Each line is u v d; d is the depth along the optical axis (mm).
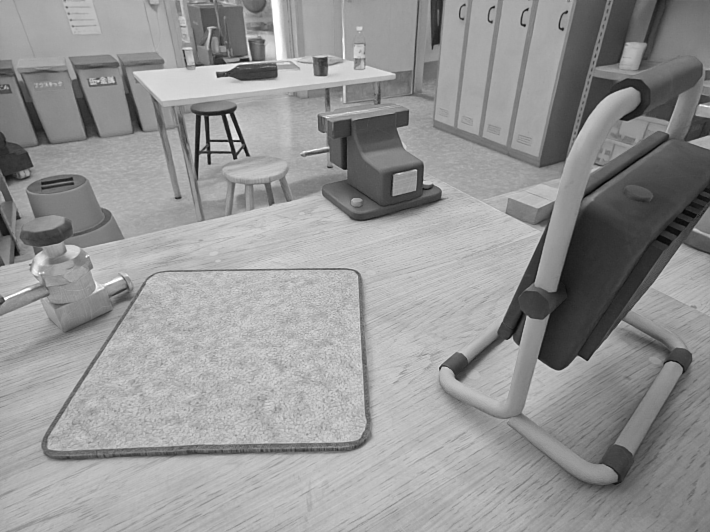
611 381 439
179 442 379
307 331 492
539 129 3317
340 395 419
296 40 4964
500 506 338
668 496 346
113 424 395
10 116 3669
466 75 3779
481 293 556
